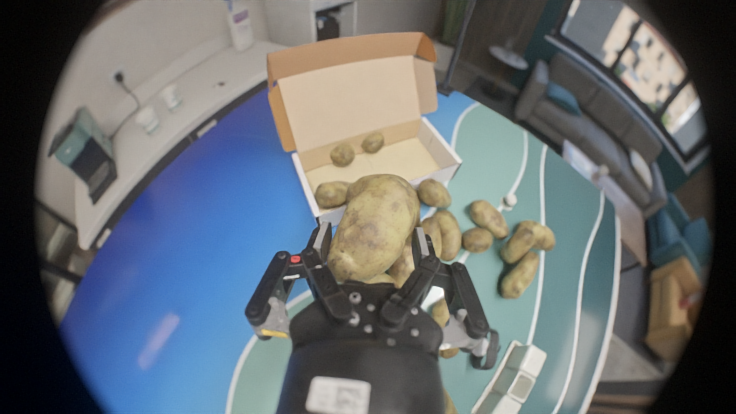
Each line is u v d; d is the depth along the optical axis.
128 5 0.286
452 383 0.319
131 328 0.278
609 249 0.470
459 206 0.493
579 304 0.391
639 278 1.316
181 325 0.314
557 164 0.606
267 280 0.130
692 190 1.072
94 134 0.341
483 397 0.297
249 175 0.489
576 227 0.495
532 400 0.291
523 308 0.389
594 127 1.614
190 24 0.582
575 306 0.389
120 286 0.314
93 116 0.408
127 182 0.427
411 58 0.451
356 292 0.131
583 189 0.570
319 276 0.132
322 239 0.172
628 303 1.194
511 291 0.363
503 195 0.520
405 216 0.184
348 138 0.479
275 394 0.288
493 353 0.299
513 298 0.368
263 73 0.678
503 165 0.569
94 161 0.362
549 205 0.521
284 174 0.497
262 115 0.590
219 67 0.706
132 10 0.317
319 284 0.127
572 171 0.602
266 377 0.300
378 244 0.178
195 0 0.518
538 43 1.785
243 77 0.660
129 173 0.440
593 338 0.346
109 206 0.388
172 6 0.453
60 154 0.214
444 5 2.094
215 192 0.460
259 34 0.918
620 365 0.921
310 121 0.429
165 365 0.265
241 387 0.283
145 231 0.391
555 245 0.464
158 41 0.508
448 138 0.595
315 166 0.505
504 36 1.987
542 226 0.421
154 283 0.341
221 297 0.357
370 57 0.414
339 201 0.410
